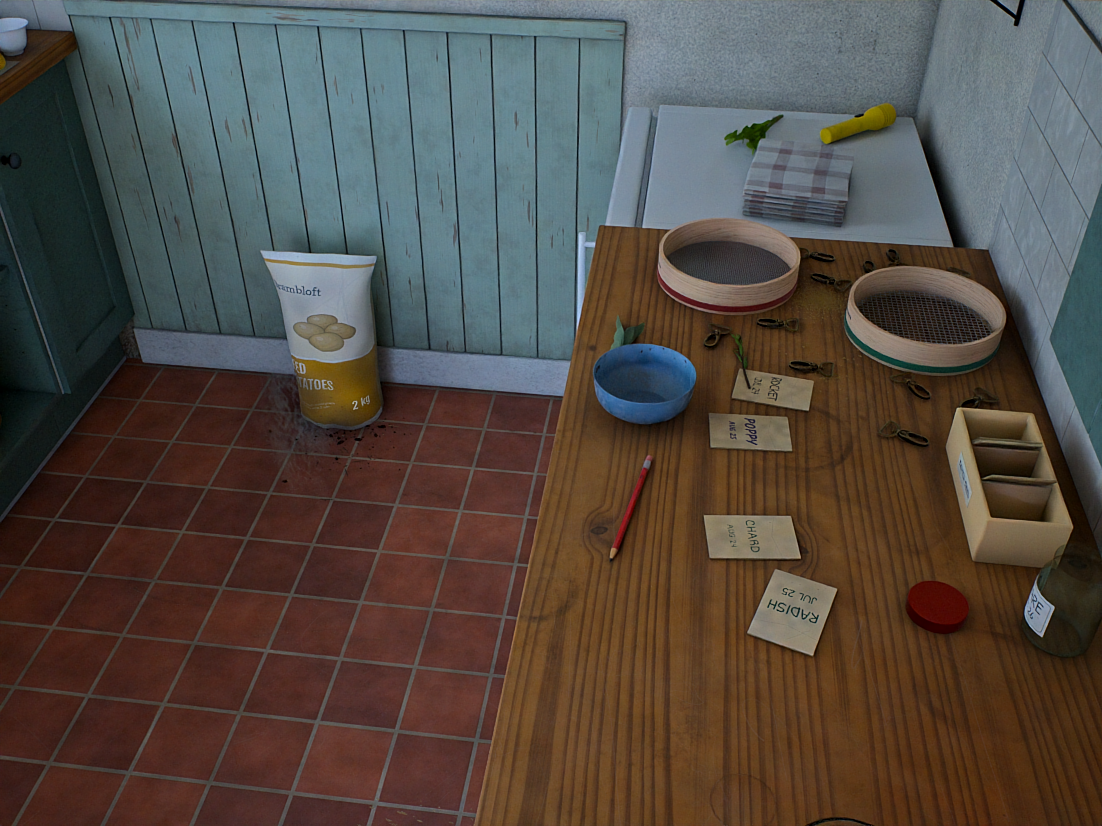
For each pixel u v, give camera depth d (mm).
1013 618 1075
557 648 1046
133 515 2503
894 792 923
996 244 1612
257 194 2624
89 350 2686
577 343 1456
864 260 1629
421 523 2482
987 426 1252
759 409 1342
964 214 1834
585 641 1053
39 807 1915
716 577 1119
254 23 2366
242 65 2428
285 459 2660
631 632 1061
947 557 1141
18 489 2548
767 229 1617
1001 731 971
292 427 2758
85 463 2649
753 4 2209
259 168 2585
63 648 2196
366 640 2212
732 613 1081
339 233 2660
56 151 2489
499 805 913
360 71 2400
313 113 2476
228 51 2413
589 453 1275
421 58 2363
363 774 1967
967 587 1108
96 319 2721
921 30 2196
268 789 1943
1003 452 1196
